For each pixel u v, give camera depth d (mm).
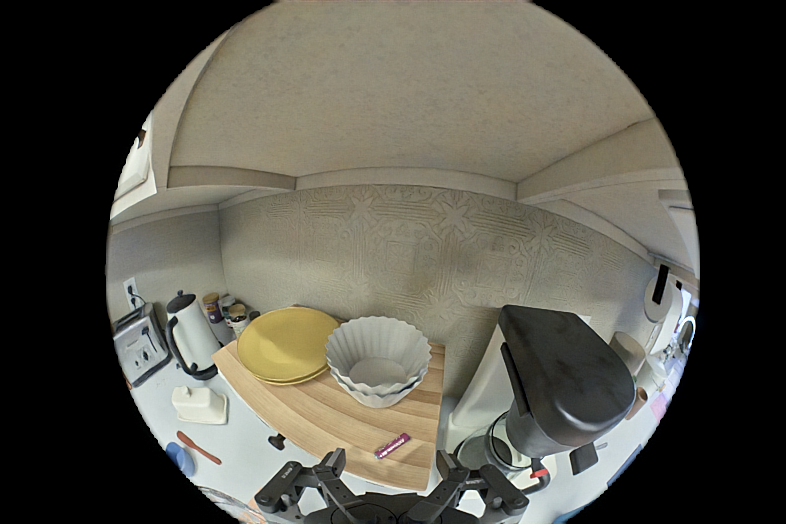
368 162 232
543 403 66
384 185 268
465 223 254
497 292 269
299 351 213
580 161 66
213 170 113
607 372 55
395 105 87
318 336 257
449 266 279
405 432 136
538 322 152
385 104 85
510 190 215
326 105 79
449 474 61
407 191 262
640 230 83
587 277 209
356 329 221
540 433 62
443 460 76
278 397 141
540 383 79
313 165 231
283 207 331
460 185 234
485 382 196
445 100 74
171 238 212
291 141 129
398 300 318
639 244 122
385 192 271
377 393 140
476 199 240
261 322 242
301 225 329
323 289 357
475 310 287
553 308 246
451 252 272
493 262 259
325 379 194
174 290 244
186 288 310
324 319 297
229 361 153
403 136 140
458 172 228
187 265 313
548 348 108
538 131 72
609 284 189
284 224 342
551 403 59
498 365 183
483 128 98
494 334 205
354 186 280
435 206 259
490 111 73
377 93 72
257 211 360
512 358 141
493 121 84
